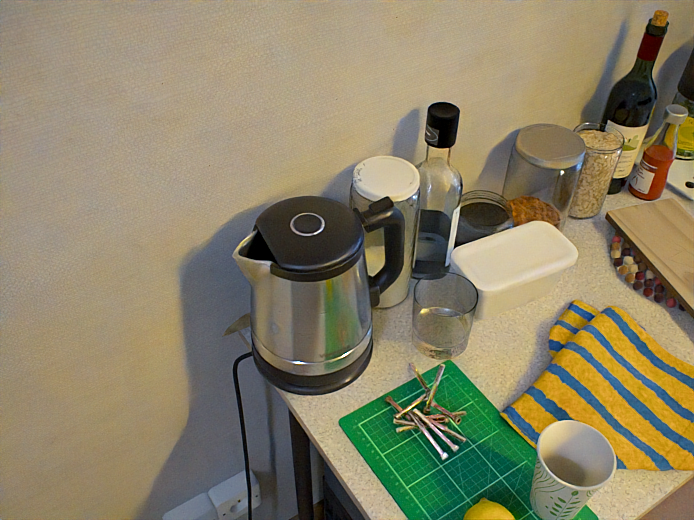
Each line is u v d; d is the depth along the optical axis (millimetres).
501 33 902
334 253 743
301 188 870
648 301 1008
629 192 1193
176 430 1038
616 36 1052
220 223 828
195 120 719
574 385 856
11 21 561
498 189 1130
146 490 1092
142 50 639
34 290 736
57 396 853
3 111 602
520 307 993
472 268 929
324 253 741
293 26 715
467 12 844
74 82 622
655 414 842
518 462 811
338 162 878
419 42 829
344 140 860
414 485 787
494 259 942
